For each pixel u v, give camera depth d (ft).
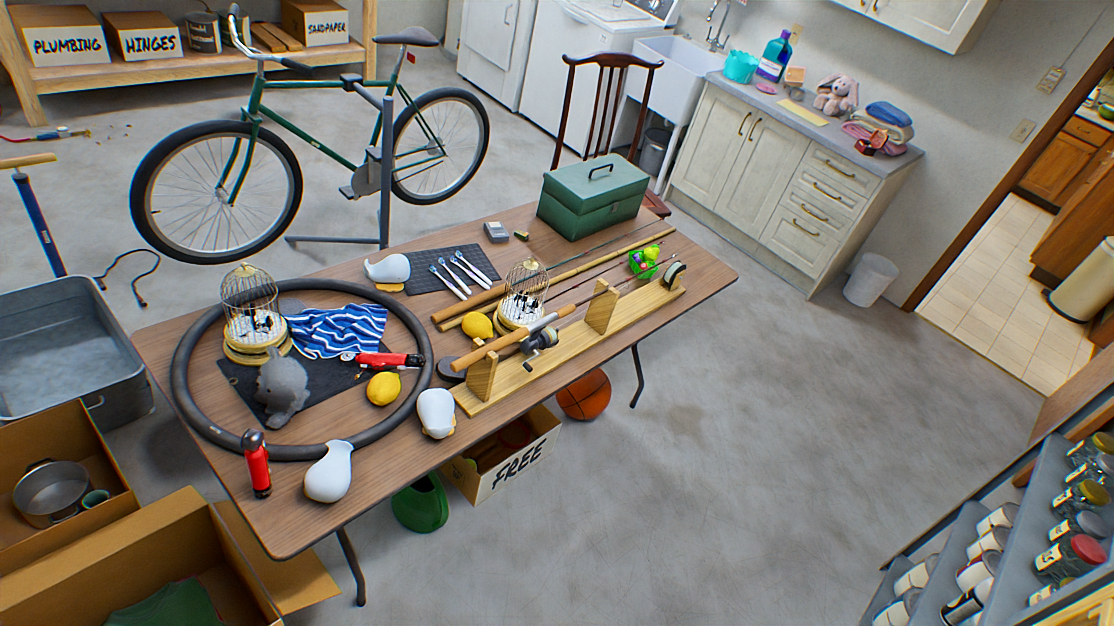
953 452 9.922
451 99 9.643
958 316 13.189
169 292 8.399
